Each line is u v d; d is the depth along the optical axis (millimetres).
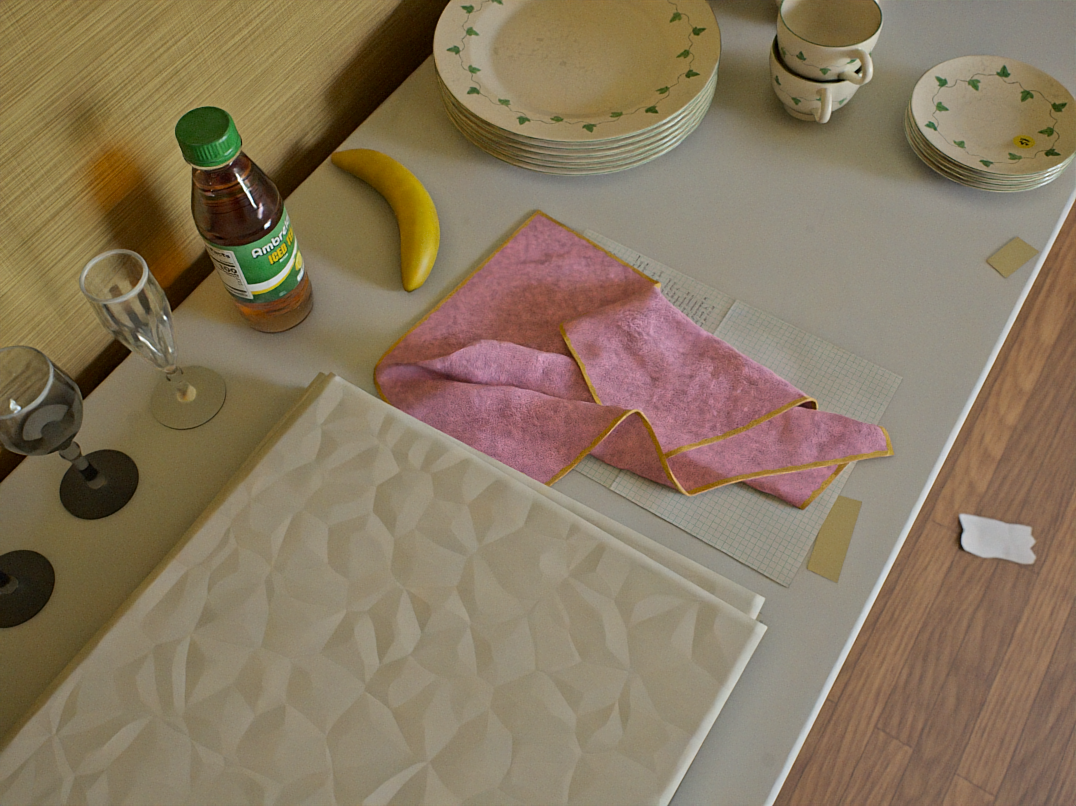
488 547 721
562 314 857
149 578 715
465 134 938
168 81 786
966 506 1567
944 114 928
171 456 799
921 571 1515
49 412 841
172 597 707
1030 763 1372
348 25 941
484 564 714
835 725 1403
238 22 820
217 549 725
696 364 816
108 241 809
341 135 1011
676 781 637
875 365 826
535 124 893
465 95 911
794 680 698
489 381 815
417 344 846
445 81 919
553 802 632
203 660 684
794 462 777
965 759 1376
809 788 1362
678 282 874
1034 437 1625
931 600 1492
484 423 801
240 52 838
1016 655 1447
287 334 857
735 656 676
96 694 674
